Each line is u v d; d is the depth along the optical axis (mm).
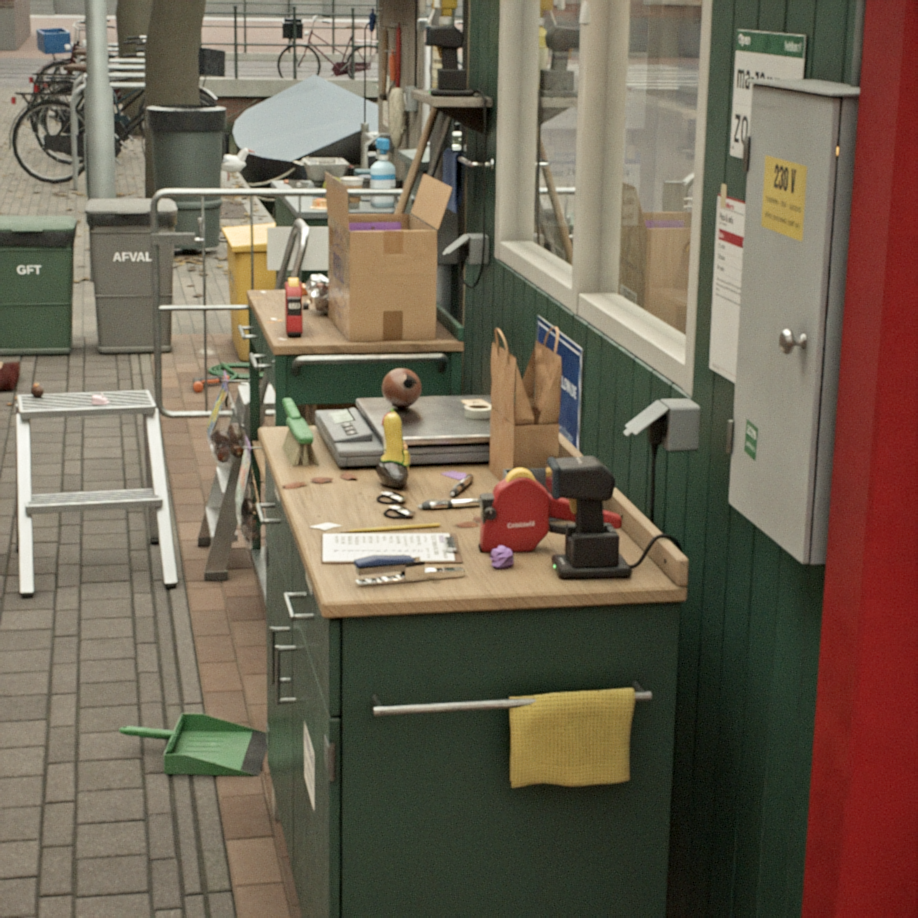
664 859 3005
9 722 4515
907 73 2220
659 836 2993
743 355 2735
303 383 4524
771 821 2966
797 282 2515
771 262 2610
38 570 5660
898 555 2380
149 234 8726
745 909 3105
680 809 3445
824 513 2517
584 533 2900
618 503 3188
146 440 5831
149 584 5549
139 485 6614
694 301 3269
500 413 3445
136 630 5161
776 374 2604
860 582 2389
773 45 2841
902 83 2226
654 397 3523
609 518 3035
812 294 2463
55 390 8089
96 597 5427
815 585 2750
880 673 2418
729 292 3079
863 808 2464
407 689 2847
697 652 3315
